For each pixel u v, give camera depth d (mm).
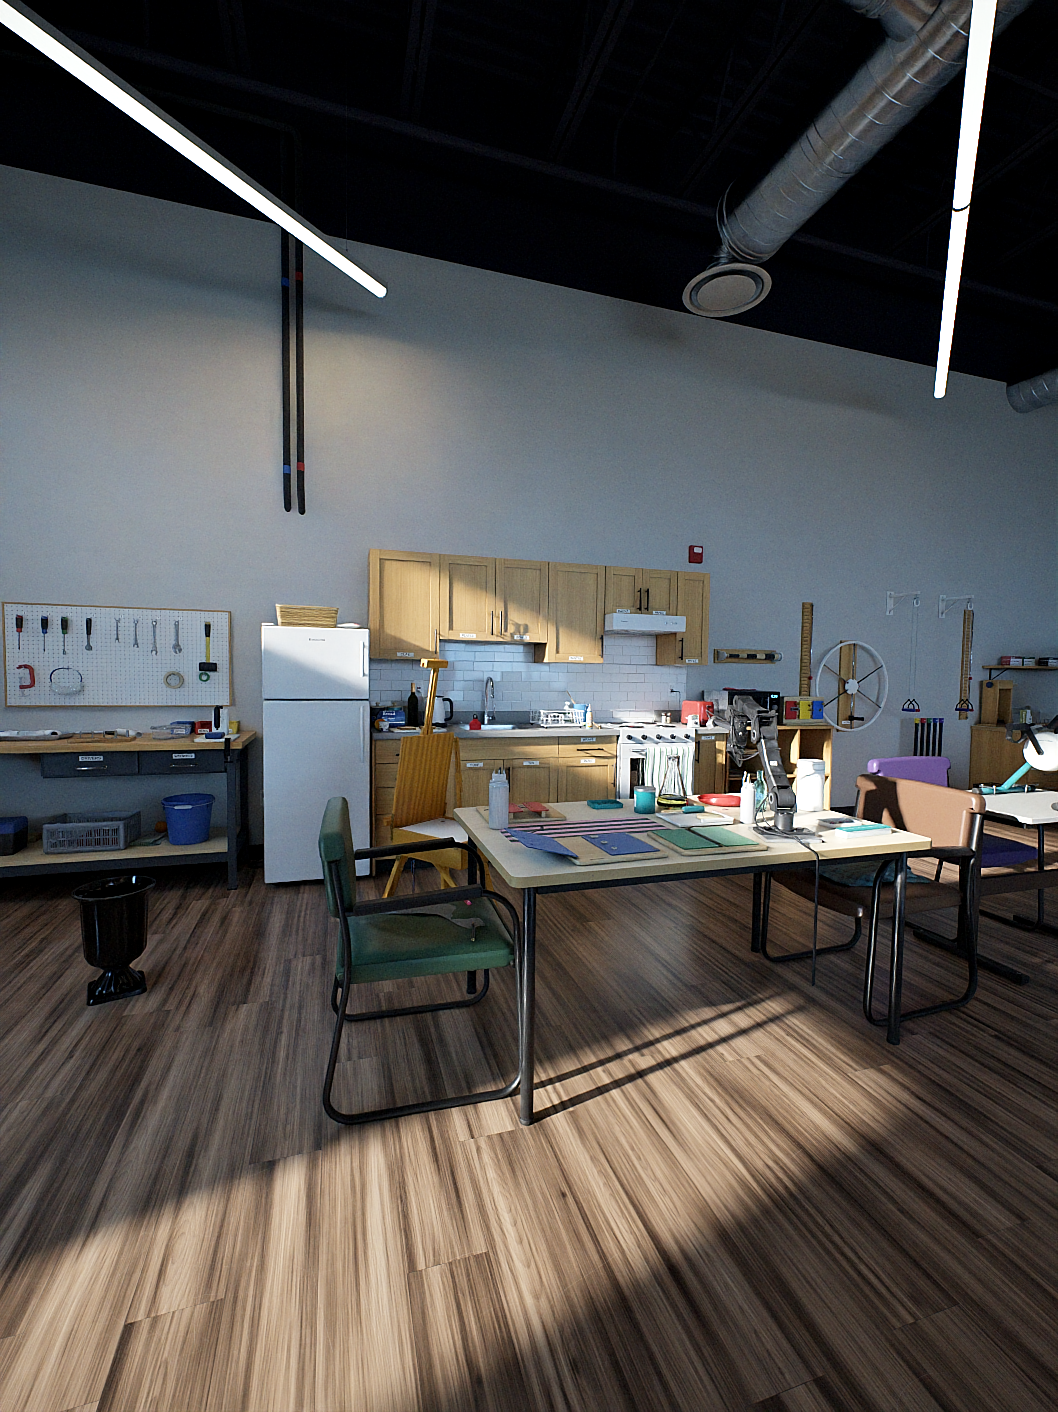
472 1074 1993
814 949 1935
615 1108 1845
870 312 5568
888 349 5652
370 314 4288
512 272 4571
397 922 2037
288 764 3643
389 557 4106
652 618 4562
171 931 3056
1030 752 2974
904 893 2156
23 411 3724
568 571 4500
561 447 4759
